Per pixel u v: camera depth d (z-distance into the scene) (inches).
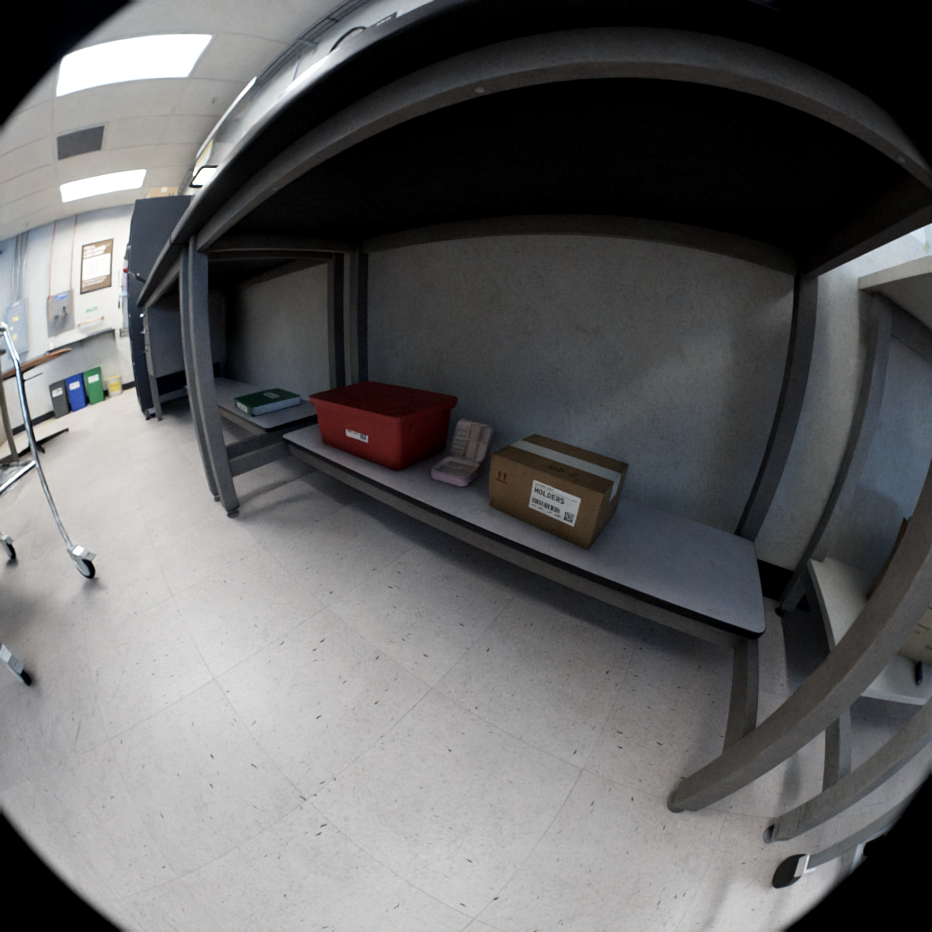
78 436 65.61
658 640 24.29
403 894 7.75
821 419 19.34
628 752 15.66
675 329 26.75
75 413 94.35
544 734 17.89
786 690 15.67
